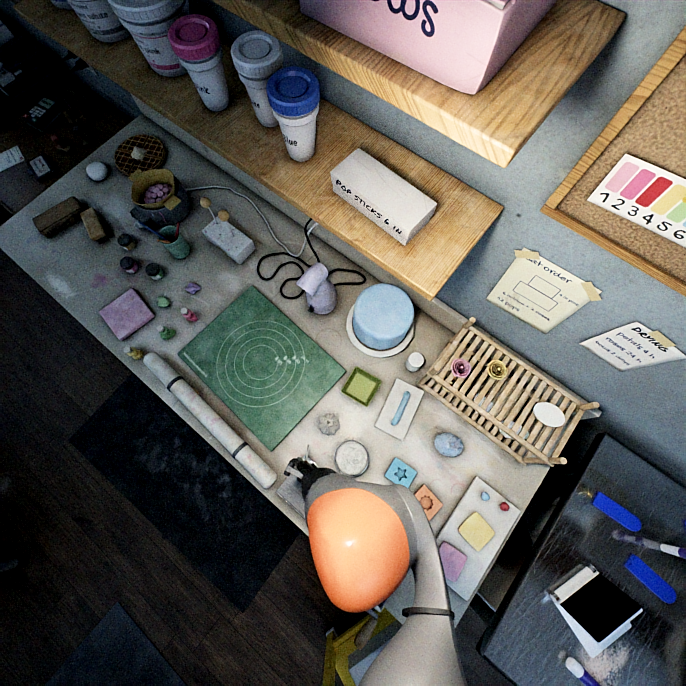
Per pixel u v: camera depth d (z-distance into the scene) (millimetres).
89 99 1520
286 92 538
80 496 1753
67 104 1503
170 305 1094
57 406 1891
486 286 818
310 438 967
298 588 1619
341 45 340
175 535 1690
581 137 459
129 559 1666
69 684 1521
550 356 863
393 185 577
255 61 555
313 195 628
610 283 597
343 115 683
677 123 380
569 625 792
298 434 970
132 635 1571
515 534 1405
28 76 1455
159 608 1604
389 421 969
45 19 782
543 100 315
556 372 898
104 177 1237
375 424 969
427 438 962
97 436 1836
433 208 566
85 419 1867
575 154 479
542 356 884
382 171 585
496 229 669
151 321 1079
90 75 1442
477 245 735
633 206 467
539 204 571
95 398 1900
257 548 1668
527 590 813
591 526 851
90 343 1996
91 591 1629
